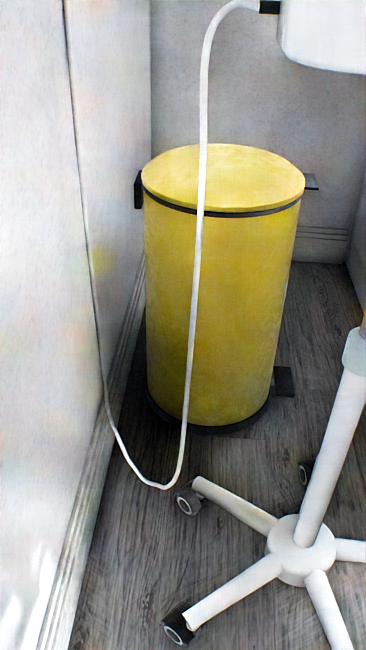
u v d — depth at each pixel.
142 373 1.275
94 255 0.887
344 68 0.320
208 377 1.020
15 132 0.495
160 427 1.135
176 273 0.908
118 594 0.834
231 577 0.859
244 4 0.395
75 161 0.722
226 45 1.367
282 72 1.393
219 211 0.808
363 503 0.974
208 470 1.042
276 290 0.948
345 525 0.937
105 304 1.012
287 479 1.023
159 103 1.479
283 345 1.365
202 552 0.897
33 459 0.618
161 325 1.006
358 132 1.467
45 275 0.625
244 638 0.775
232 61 1.390
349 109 1.432
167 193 0.836
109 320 1.065
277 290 0.951
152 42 1.380
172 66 1.414
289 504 0.976
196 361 1.002
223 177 0.837
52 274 0.653
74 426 0.818
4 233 0.489
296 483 1.015
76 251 0.764
